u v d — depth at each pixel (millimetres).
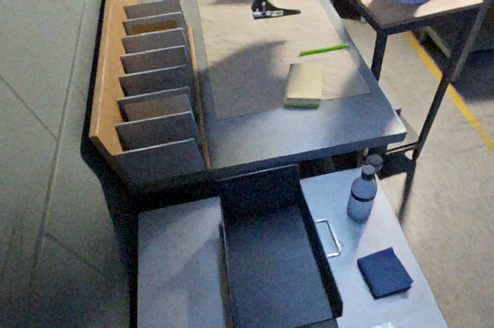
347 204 821
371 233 777
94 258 624
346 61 1022
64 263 531
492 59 2328
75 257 564
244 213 787
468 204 1705
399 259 740
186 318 687
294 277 676
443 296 1460
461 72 2263
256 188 736
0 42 492
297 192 785
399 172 1827
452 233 1621
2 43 496
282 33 1115
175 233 794
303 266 692
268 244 738
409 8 1148
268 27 1137
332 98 934
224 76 1002
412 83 2219
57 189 555
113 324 639
